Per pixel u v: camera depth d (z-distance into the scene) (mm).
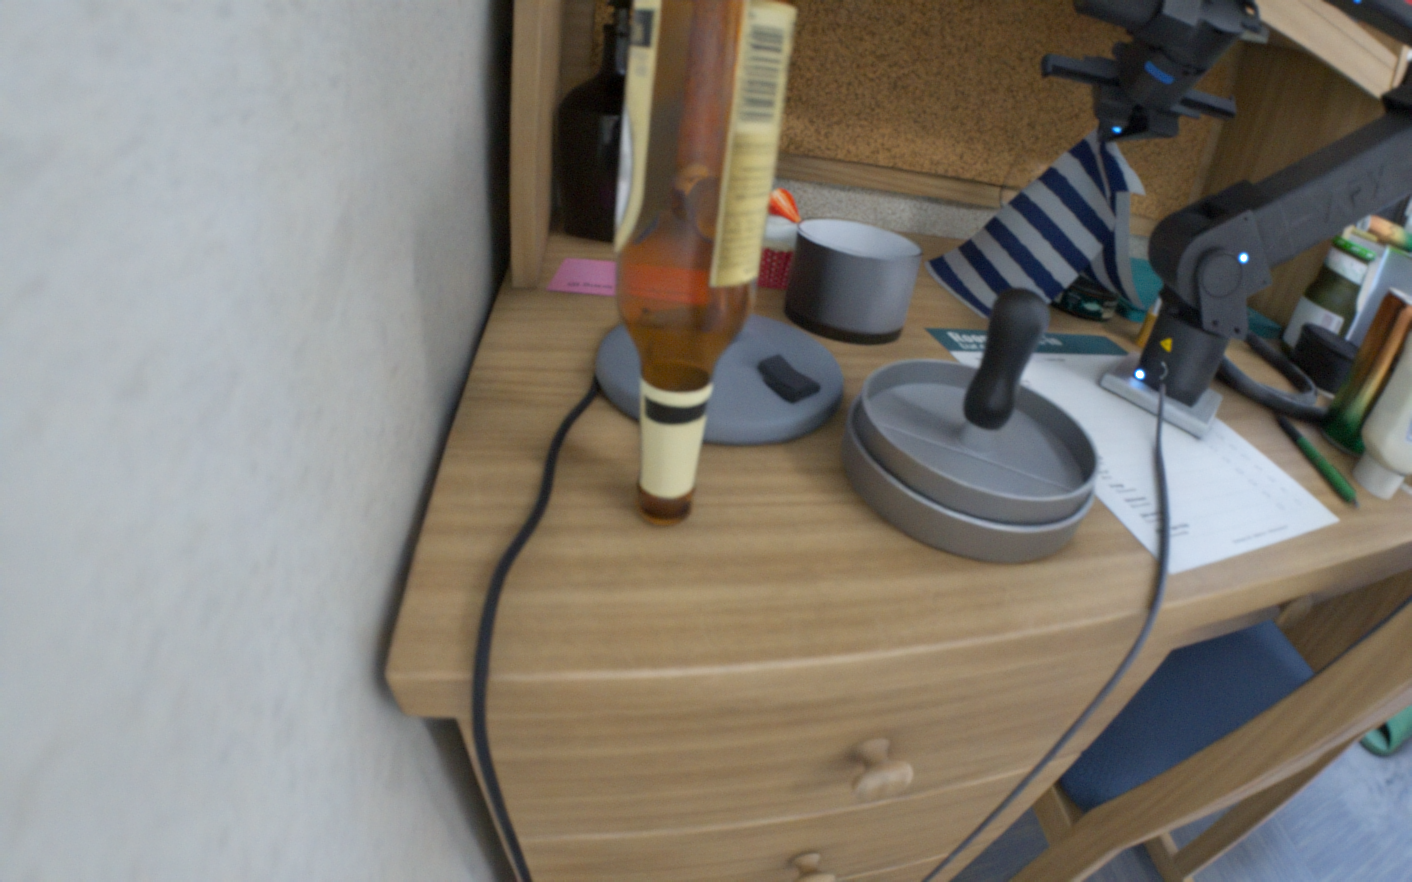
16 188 54
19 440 58
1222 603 272
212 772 98
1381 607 567
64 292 66
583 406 336
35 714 55
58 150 61
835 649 225
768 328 408
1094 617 248
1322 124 577
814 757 297
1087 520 307
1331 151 327
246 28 106
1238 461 381
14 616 55
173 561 96
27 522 59
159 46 79
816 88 651
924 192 743
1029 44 648
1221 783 337
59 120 60
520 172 425
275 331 140
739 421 320
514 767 261
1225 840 655
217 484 114
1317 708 277
